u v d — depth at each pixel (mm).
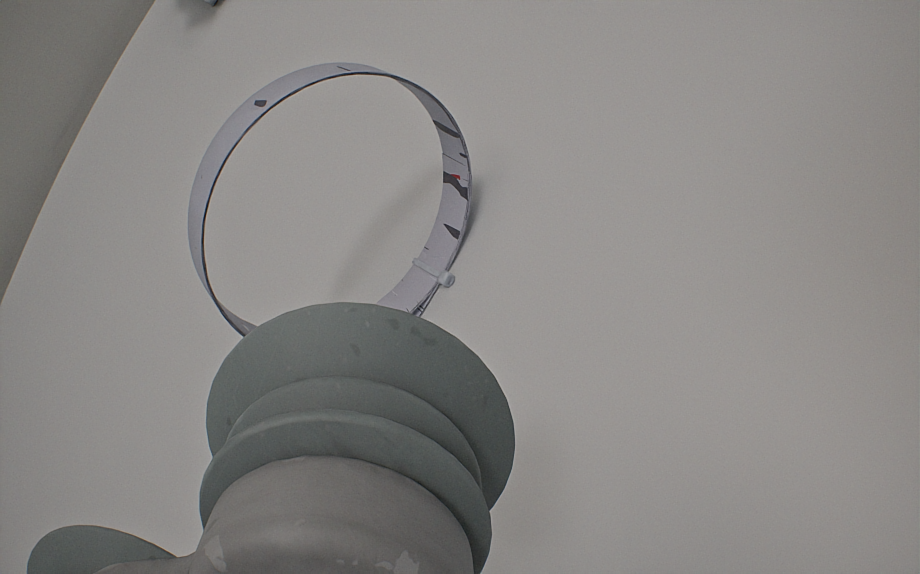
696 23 174
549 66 203
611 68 187
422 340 59
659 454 144
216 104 347
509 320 181
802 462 124
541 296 178
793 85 150
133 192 388
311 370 57
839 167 137
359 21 282
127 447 294
